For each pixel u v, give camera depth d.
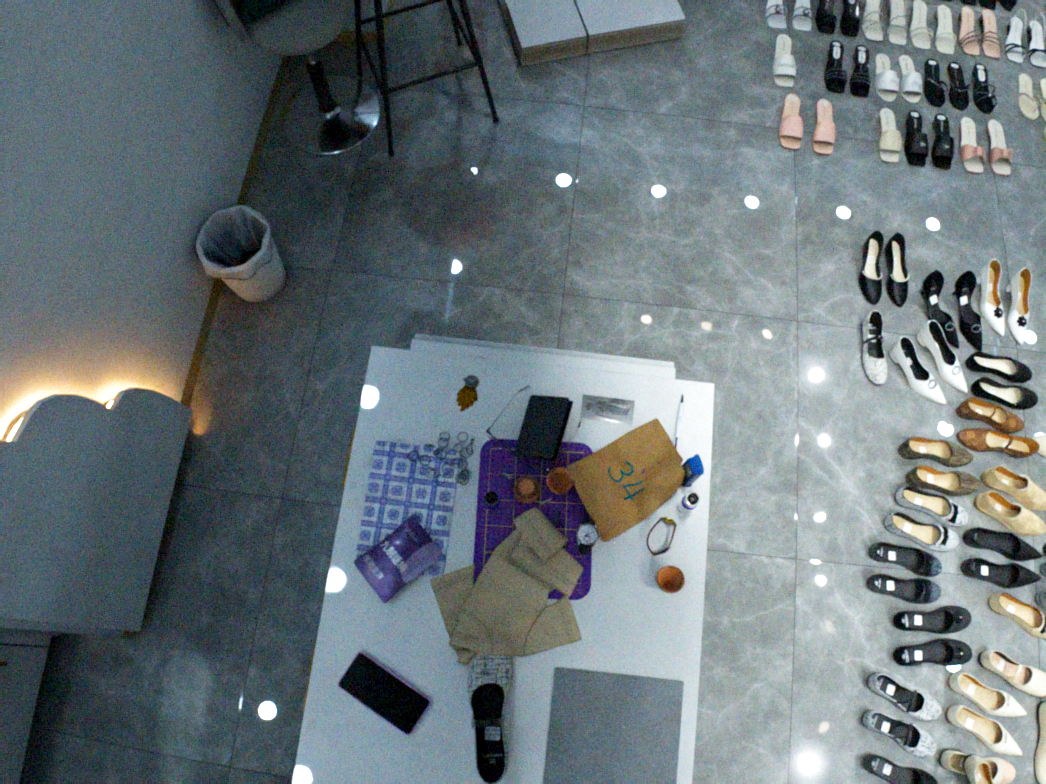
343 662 1.373
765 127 2.840
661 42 2.975
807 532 2.342
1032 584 2.281
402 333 2.562
